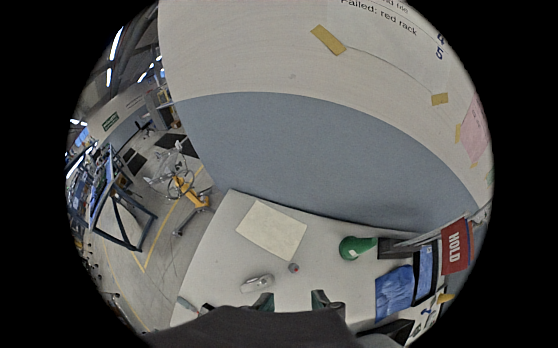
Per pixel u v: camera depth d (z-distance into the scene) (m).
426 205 0.197
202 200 1.149
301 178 0.314
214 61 0.133
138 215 1.020
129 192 1.237
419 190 0.181
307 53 0.105
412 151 0.137
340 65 0.103
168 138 2.338
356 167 0.226
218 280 0.253
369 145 0.178
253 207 0.421
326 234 0.362
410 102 0.086
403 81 0.072
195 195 1.077
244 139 0.270
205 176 1.572
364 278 0.244
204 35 0.085
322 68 0.116
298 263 0.305
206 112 0.233
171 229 1.036
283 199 0.437
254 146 0.278
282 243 0.345
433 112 0.065
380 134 0.153
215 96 0.195
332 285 0.250
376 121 0.141
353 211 0.358
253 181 0.406
